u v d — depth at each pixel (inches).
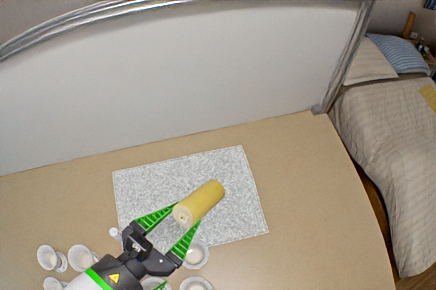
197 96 40.17
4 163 39.15
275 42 34.72
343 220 39.87
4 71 24.65
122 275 16.49
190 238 21.68
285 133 48.56
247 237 38.59
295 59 38.47
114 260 17.19
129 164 44.72
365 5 29.83
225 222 39.80
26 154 39.47
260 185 43.22
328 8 31.06
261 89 42.59
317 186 43.14
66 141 40.19
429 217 46.29
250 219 40.08
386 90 71.16
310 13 31.42
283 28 32.87
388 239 56.82
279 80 41.77
